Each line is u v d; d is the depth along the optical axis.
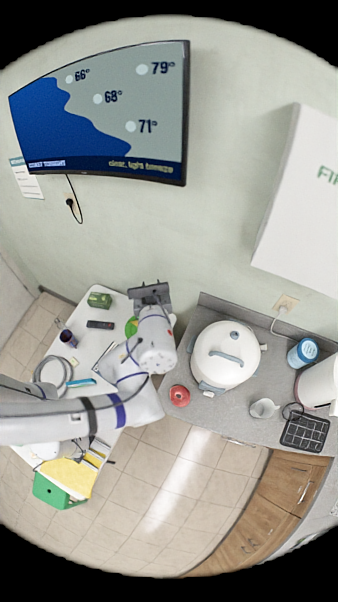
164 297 0.713
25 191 0.911
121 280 1.262
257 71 0.239
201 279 0.945
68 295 1.979
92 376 1.043
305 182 0.317
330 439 0.659
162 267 0.994
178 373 0.899
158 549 0.789
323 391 0.614
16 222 1.244
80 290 1.709
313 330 0.869
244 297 0.915
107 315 1.248
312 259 0.446
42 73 0.312
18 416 0.287
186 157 0.462
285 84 0.238
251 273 0.784
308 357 0.785
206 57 0.247
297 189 0.337
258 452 1.346
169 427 1.511
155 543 0.843
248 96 0.310
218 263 0.821
